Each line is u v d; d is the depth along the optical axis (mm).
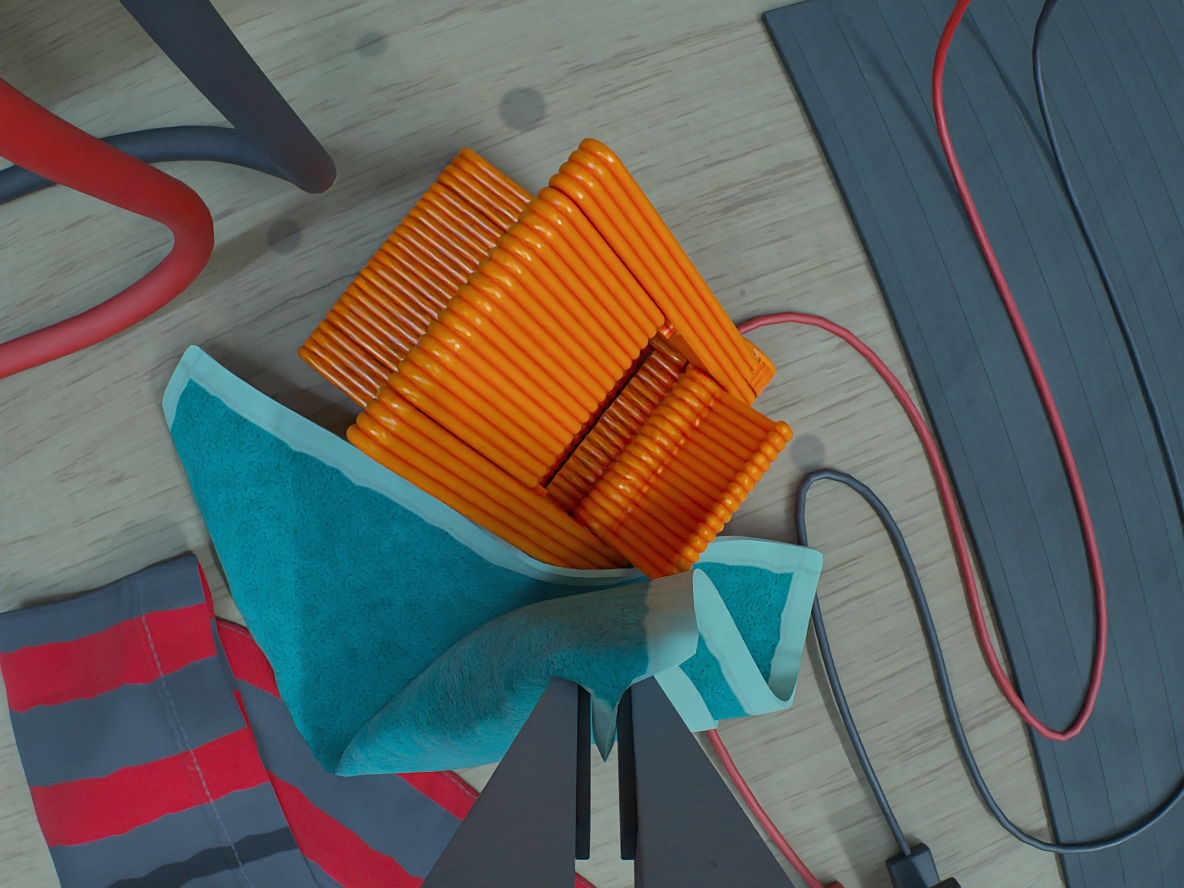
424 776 261
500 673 162
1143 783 270
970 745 271
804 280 268
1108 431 268
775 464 268
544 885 102
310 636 248
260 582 244
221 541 243
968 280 266
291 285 262
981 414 267
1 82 115
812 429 269
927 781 270
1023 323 267
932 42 266
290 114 164
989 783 271
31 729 239
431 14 264
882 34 266
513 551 224
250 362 262
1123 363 269
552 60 265
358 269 263
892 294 266
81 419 260
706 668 229
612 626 146
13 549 258
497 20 265
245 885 251
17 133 122
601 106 266
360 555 241
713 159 267
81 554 259
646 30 267
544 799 116
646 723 131
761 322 265
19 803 258
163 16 113
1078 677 268
